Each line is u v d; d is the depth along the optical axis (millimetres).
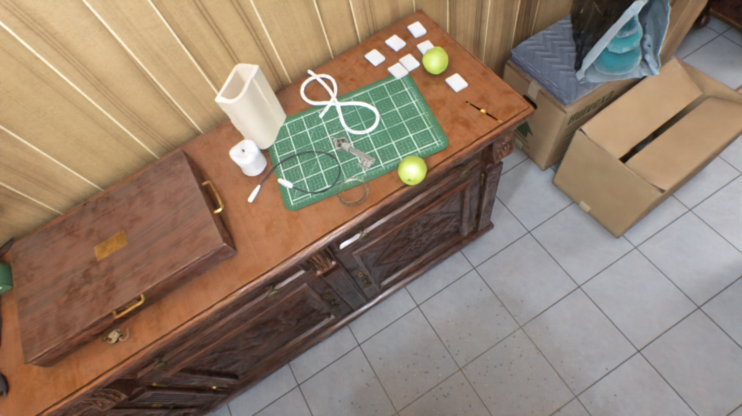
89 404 999
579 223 1774
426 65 1086
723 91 1507
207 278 959
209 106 1133
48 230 1022
